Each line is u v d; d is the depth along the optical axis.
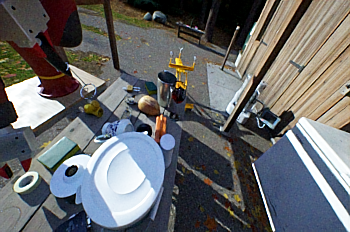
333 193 0.808
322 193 0.863
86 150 0.495
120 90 0.794
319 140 0.941
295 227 0.985
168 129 0.676
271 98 2.360
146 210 0.254
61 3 0.456
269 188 1.297
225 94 2.880
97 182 0.267
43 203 0.365
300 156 1.057
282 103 2.085
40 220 0.341
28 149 0.347
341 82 1.362
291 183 1.085
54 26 0.472
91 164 0.284
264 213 1.288
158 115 0.729
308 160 0.991
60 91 0.684
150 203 0.263
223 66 3.849
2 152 0.316
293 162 1.105
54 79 0.643
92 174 0.273
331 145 0.894
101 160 0.299
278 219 1.135
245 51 3.868
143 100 0.671
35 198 0.367
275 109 2.208
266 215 1.278
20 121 0.533
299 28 2.053
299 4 0.978
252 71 3.233
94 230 0.354
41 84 0.646
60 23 0.476
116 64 2.362
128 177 0.289
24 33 0.259
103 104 0.679
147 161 0.325
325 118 1.440
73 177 0.354
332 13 1.597
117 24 4.399
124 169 0.298
